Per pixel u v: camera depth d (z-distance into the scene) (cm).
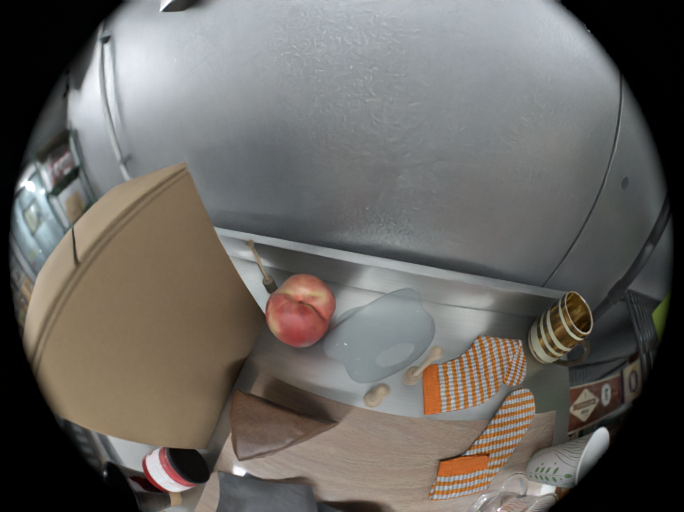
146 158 32.5
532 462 6.6
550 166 12.9
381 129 18.6
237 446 11.1
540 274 22.0
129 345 8.4
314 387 21.9
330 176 24.5
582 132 7.9
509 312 25.4
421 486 10.5
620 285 9.6
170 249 12.8
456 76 12.0
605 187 8.9
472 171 18.0
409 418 17.9
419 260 29.1
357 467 13.8
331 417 18.8
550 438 8.2
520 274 23.7
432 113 15.6
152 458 6.7
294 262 33.6
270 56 14.8
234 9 9.4
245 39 13.1
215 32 11.9
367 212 26.5
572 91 5.8
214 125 23.0
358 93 16.5
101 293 6.6
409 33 10.3
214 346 18.4
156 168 33.8
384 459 14.3
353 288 33.0
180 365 13.4
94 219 9.0
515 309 24.5
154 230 11.0
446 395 18.9
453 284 25.6
